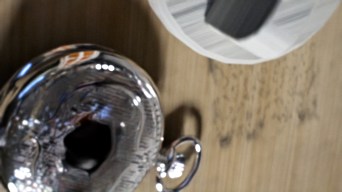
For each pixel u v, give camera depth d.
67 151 0.201
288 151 0.250
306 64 0.242
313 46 0.241
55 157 0.200
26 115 0.193
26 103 0.192
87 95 0.198
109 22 0.211
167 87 0.225
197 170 0.232
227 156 0.241
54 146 0.198
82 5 0.207
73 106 0.197
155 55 0.220
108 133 0.205
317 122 0.251
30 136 0.195
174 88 0.226
